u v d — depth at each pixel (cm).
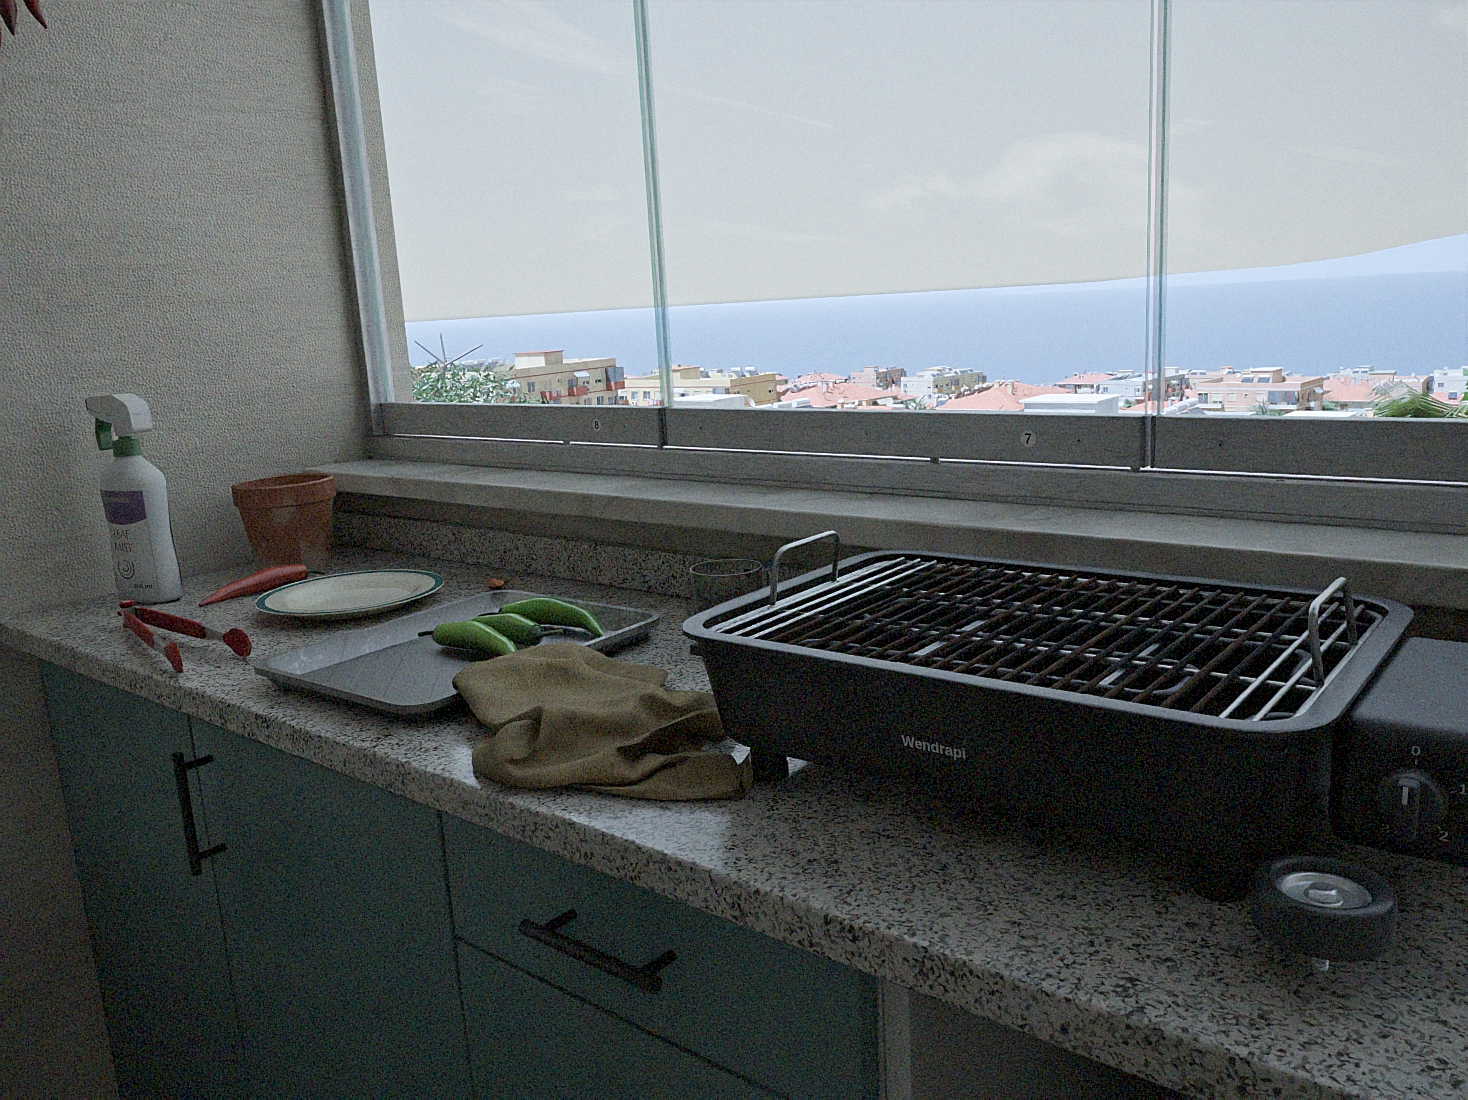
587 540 141.0
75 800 145.6
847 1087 69.6
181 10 151.3
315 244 168.5
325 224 169.4
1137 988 54.1
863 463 119.9
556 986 87.5
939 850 68.6
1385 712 57.9
